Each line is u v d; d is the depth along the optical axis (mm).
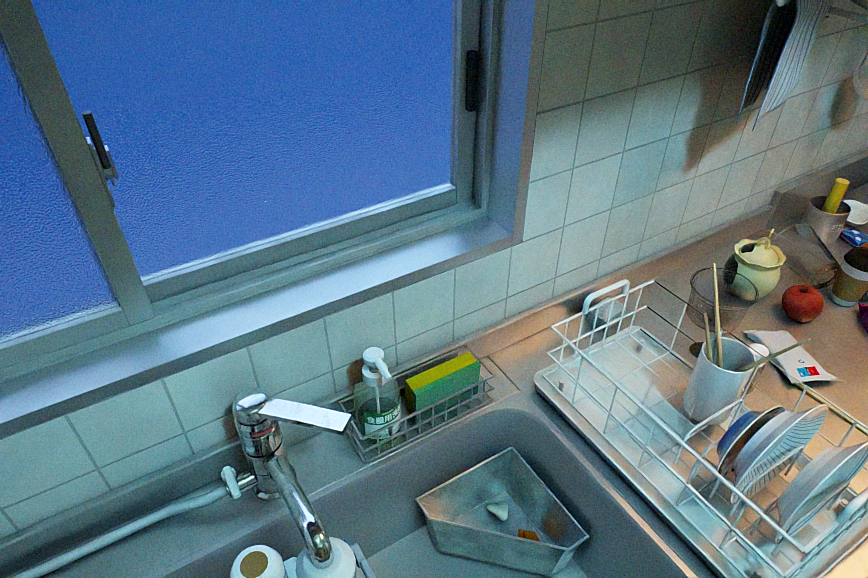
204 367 759
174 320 777
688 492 816
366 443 916
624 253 1137
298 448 909
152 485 805
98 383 698
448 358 1002
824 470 671
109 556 780
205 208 767
